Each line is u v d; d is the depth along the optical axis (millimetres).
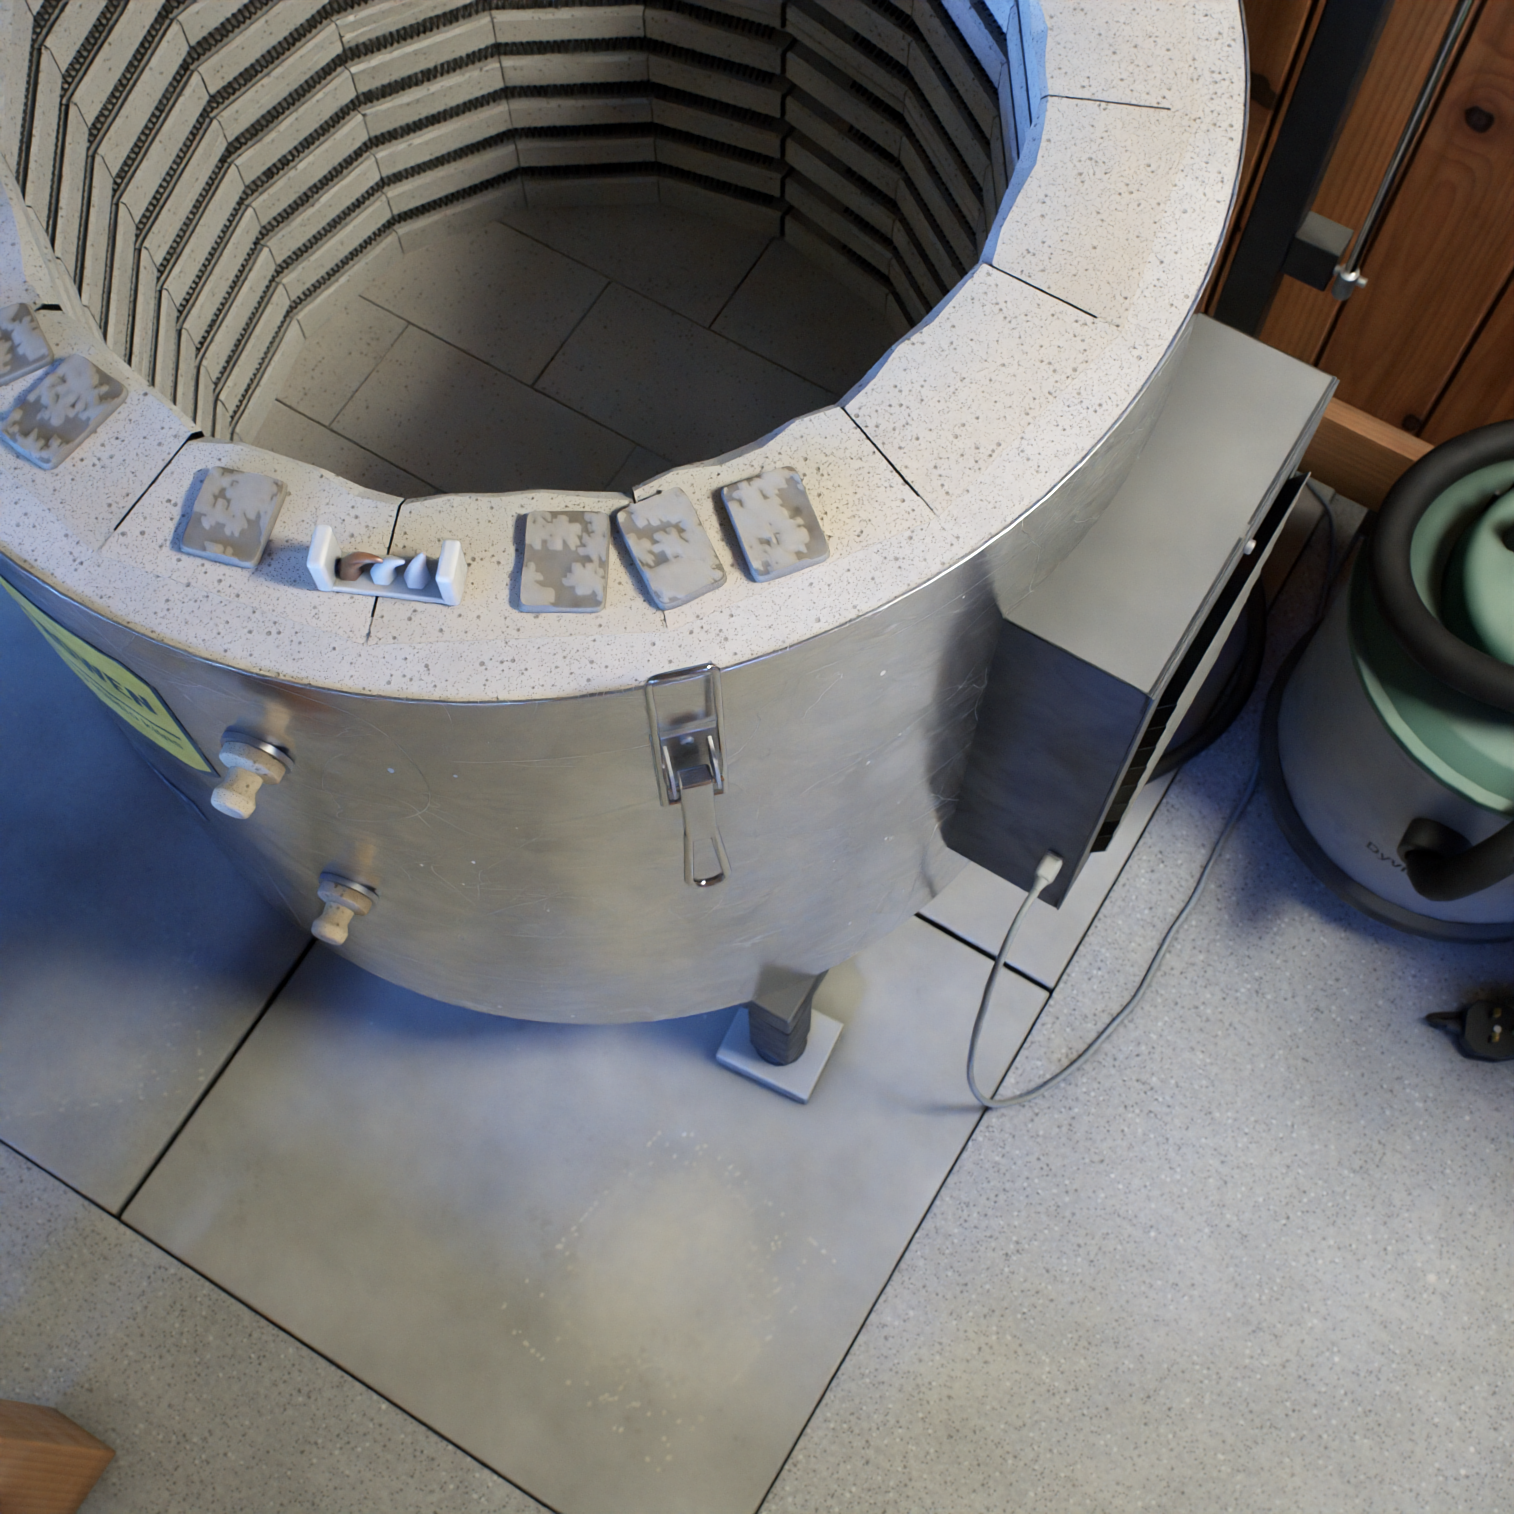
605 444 1634
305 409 1650
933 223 1496
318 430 1643
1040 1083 1750
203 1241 1706
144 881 1826
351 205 1631
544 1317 1678
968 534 994
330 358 1668
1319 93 1440
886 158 1513
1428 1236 1697
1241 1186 1715
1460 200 1571
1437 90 1494
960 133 1349
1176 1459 1634
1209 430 1156
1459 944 1791
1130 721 1134
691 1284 1686
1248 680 1850
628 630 976
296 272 1605
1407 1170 1718
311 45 1439
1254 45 1553
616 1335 1672
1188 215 1062
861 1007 1773
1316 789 1685
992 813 1375
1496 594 1449
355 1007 1780
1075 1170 1722
